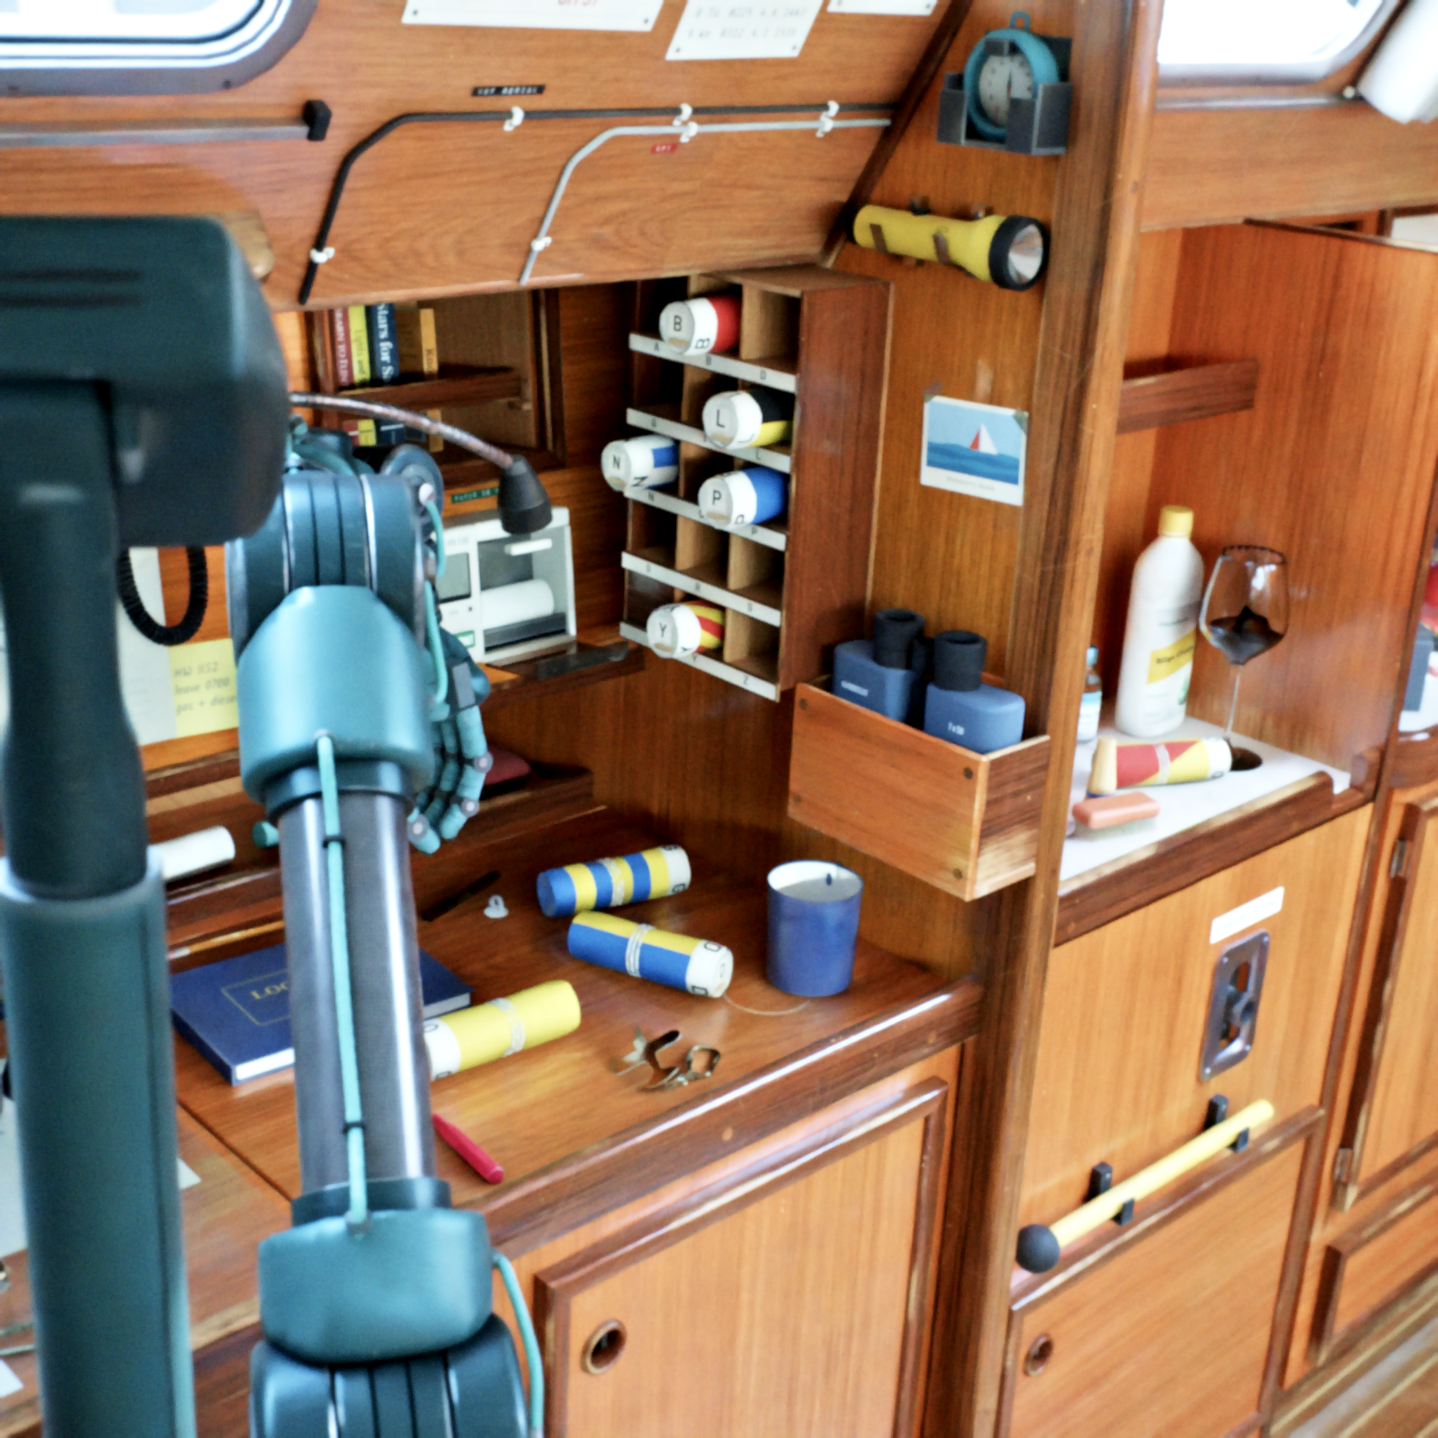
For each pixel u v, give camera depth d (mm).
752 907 1834
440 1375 913
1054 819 1600
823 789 1654
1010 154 1490
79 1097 635
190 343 563
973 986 1669
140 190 1180
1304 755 2137
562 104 1334
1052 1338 1907
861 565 1670
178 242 573
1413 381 1955
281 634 1027
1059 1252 1809
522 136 1335
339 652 1022
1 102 1077
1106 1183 1897
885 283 1589
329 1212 934
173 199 1200
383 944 989
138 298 564
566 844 1943
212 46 1136
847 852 1783
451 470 1739
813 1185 1606
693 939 1672
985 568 1593
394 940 995
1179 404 2000
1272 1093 2120
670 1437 1575
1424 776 2099
